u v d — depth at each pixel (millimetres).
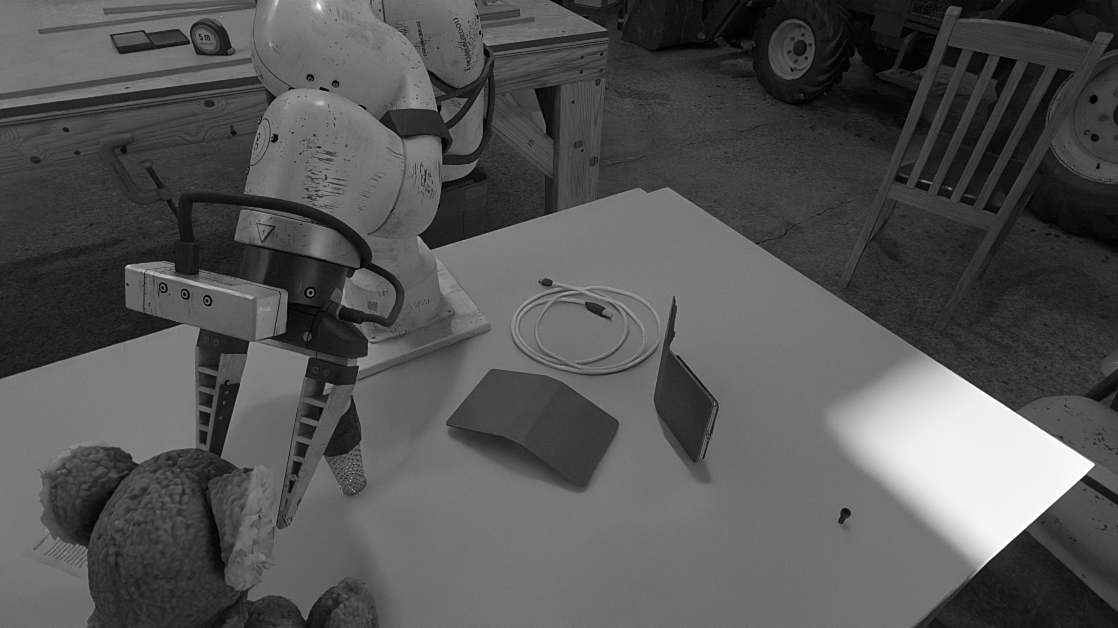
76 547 625
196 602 330
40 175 2900
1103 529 1115
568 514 668
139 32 1411
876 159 3253
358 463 655
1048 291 2379
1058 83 2567
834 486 704
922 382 837
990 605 1425
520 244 1076
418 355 849
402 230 425
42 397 779
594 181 1873
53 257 2395
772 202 2868
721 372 843
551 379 771
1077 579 1479
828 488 702
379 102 442
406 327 861
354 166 380
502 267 1021
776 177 3065
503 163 3112
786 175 3085
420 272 849
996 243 2319
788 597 604
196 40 1318
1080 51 1594
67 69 1253
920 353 882
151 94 1219
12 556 617
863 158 3258
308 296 378
